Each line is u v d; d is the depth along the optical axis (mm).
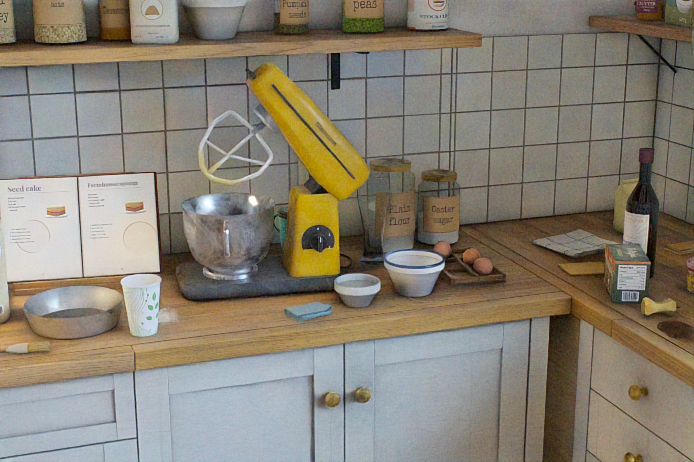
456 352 2365
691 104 2921
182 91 2616
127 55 2305
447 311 2313
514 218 3013
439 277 2535
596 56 2969
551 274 2555
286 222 2633
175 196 2676
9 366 2030
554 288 2457
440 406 2396
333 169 2399
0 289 2225
